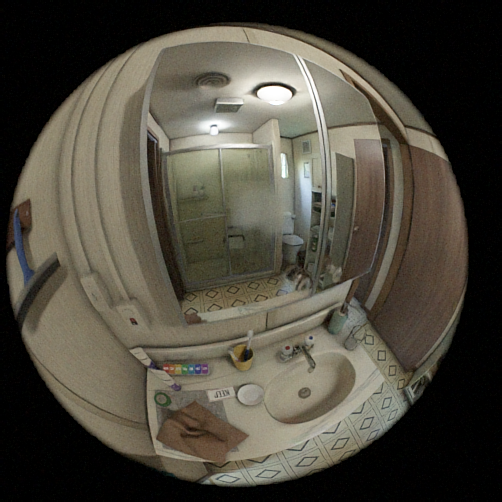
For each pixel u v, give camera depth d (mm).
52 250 164
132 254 316
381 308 1104
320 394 379
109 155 201
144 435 139
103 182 224
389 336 859
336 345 484
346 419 365
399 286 845
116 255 304
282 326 543
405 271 772
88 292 276
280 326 563
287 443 148
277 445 149
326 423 180
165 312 408
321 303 575
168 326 434
